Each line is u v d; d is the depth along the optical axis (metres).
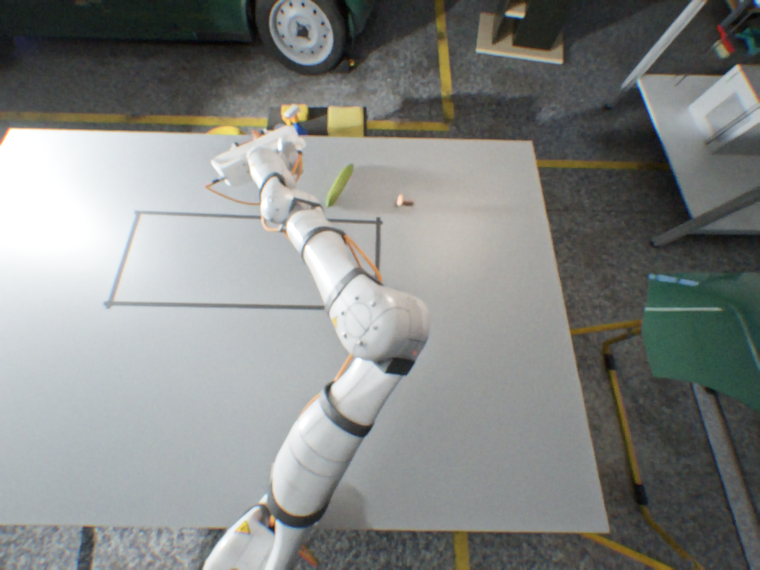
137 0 1.792
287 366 0.808
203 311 0.856
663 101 1.866
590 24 2.468
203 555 1.266
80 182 0.998
